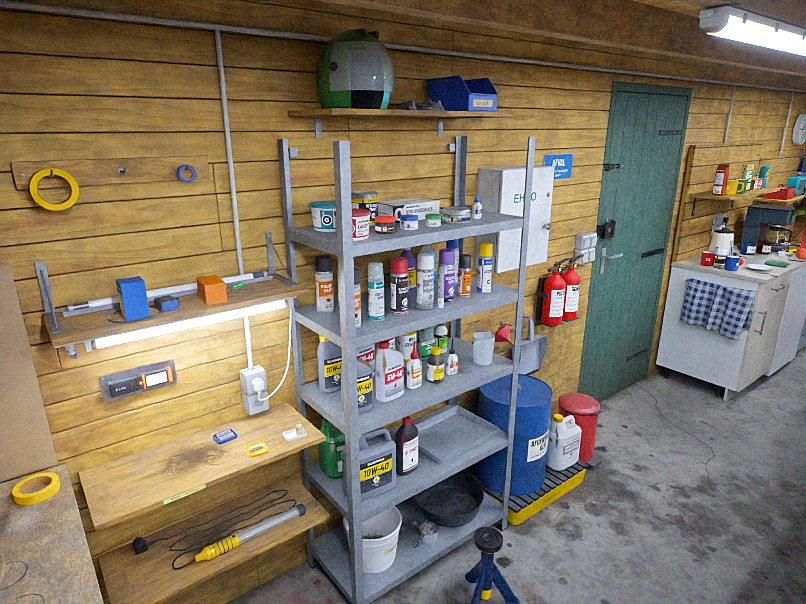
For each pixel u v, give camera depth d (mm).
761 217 4018
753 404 3585
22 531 1316
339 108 1552
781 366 4026
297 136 1800
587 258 2982
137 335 1499
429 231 1766
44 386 1513
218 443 1758
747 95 3853
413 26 1976
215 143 1640
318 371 1969
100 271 1530
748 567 2258
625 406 3567
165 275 1645
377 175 2040
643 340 3788
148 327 1497
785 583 2178
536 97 2481
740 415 3449
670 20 2406
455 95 1942
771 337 3696
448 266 1936
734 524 2503
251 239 1788
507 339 2677
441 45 2075
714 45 2706
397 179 2107
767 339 3651
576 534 2446
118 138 1476
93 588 1151
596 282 3207
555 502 2656
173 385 1746
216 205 1689
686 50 2553
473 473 2721
